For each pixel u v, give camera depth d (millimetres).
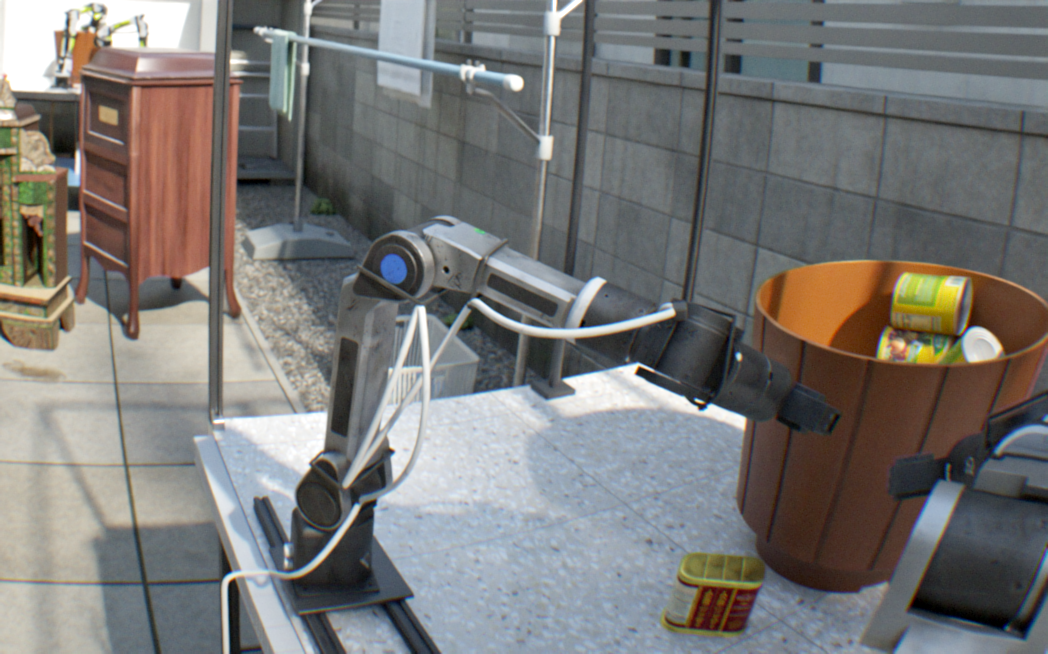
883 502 602
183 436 2420
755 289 1997
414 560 836
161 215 3324
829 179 1793
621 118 2705
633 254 2563
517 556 837
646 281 2476
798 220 1880
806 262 1833
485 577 796
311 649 660
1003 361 559
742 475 799
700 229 1457
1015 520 198
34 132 3073
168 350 3130
